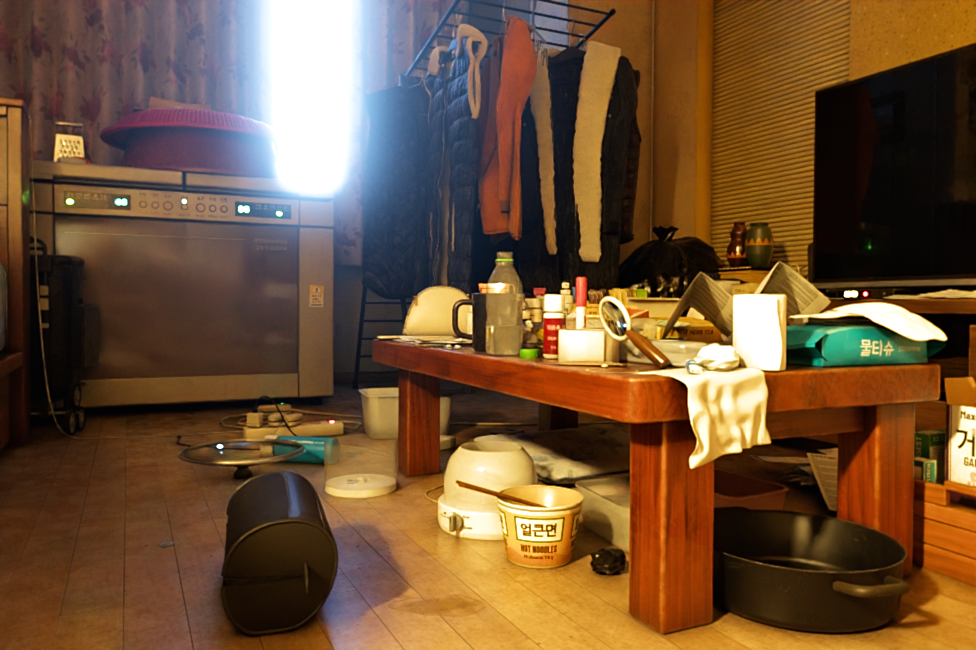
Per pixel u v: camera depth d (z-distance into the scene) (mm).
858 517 1119
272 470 1828
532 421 2625
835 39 2531
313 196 2953
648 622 946
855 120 2124
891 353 1080
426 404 1781
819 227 2236
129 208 2665
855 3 2419
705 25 3042
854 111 2127
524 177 2743
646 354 992
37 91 3121
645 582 951
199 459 1630
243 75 3550
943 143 1895
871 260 2080
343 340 3818
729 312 1203
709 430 891
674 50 3163
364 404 2324
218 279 2815
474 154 2396
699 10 3027
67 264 2364
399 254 2822
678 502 930
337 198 3737
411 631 933
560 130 2765
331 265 2993
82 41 3241
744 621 969
